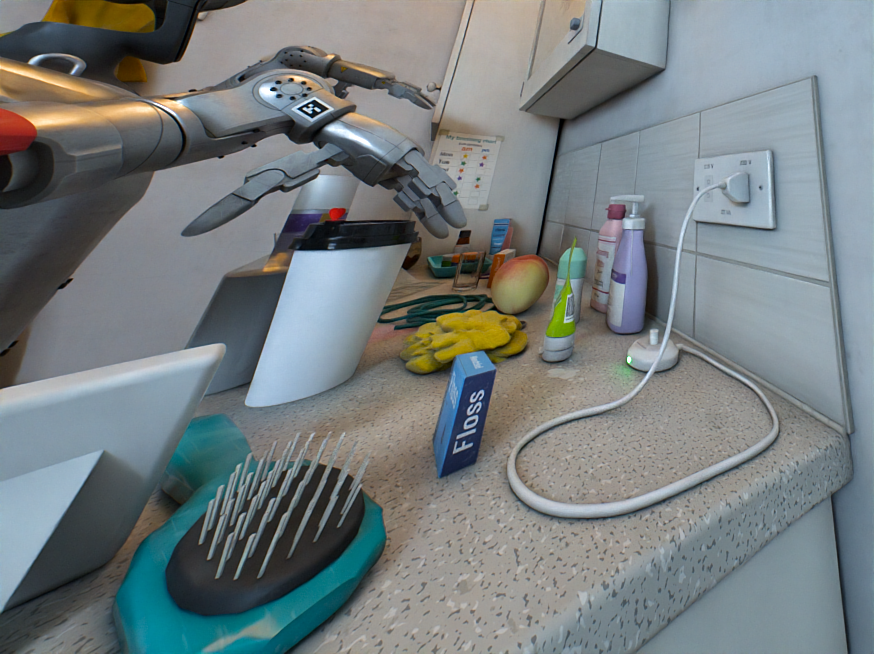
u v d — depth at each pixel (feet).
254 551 0.558
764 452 0.835
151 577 0.569
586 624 0.536
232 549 0.555
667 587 0.605
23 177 0.798
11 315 1.154
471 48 3.564
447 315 1.350
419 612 0.534
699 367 1.222
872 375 0.921
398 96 2.421
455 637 0.506
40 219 1.159
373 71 2.365
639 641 0.570
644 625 0.577
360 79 2.316
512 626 0.514
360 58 4.174
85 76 1.288
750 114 1.447
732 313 1.301
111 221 1.306
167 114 0.961
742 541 0.696
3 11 3.122
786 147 1.257
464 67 3.486
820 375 0.999
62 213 1.183
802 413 0.993
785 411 0.997
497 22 3.772
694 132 1.753
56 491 0.585
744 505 0.715
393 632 0.515
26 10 3.170
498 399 1.012
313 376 1.061
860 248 1.004
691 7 2.123
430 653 0.493
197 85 3.496
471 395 0.798
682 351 1.343
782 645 0.741
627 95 2.642
